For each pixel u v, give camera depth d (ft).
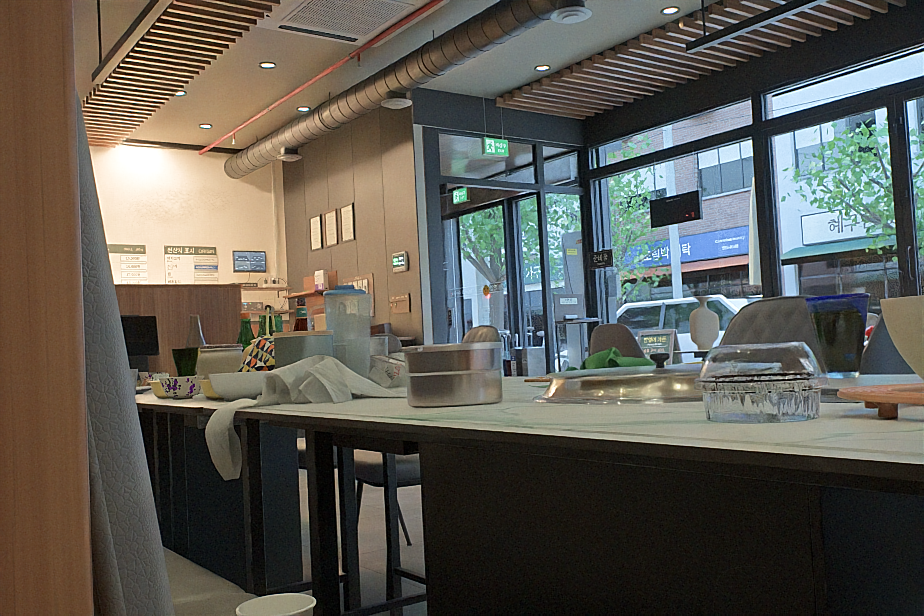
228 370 7.189
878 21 18.510
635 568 3.158
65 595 0.324
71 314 0.331
